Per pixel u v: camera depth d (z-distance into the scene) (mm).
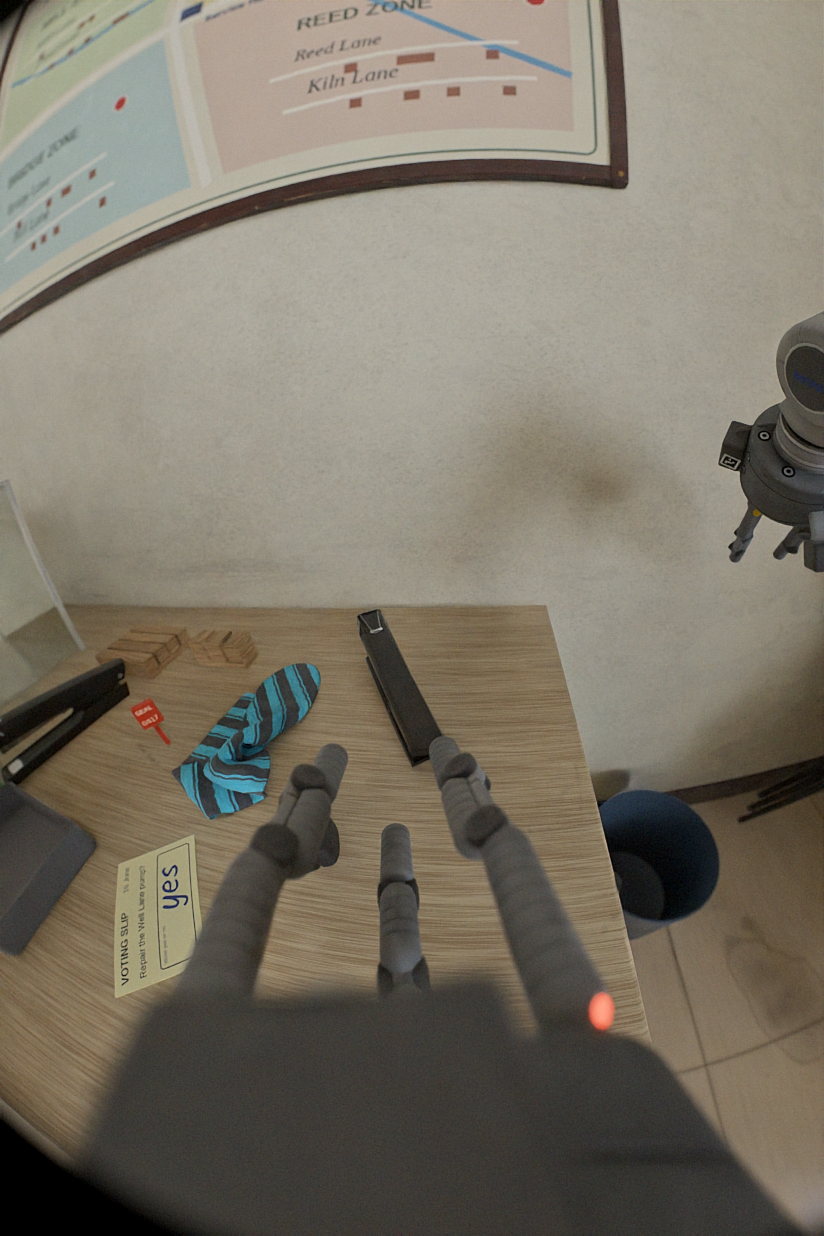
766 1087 239
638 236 322
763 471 235
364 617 366
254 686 345
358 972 131
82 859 137
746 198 289
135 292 303
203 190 254
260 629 451
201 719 292
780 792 641
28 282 246
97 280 282
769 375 392
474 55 209
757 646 598
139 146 202
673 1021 392
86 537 455
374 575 508
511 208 309
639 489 463
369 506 462
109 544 464
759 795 708
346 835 209
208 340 349
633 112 248
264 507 455
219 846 184
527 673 379
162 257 289
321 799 109
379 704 334
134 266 286
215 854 178
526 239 326
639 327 372
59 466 393
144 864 155
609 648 581
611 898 172
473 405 411
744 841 721
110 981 84
